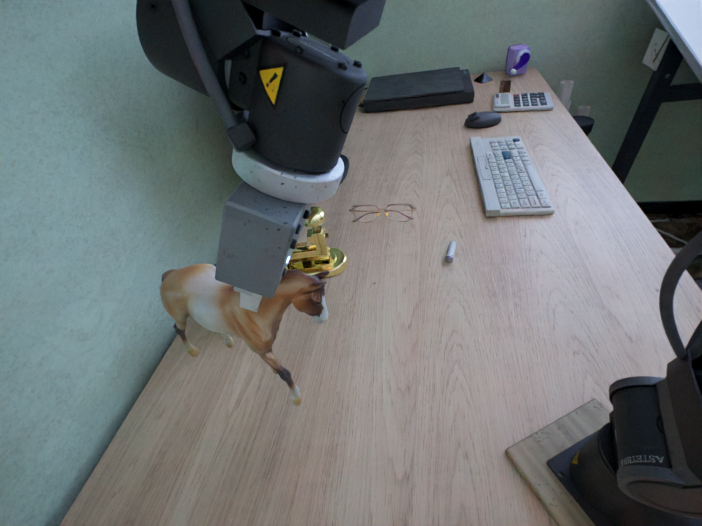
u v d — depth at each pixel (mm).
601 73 1292
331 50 180
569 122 935
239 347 562
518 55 1198
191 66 165
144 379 579
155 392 525
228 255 191
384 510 371
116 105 522
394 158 948
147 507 411
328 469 409
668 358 438
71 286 459
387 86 1255
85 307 478
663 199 1598
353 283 625
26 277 407
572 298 527
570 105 1387
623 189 694
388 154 971
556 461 365
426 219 727
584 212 663
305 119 162
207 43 155
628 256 568
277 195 184
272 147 173
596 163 775
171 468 439
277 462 424
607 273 550
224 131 800
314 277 263
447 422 425
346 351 523
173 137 640
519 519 347
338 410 459
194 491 415
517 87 1175
